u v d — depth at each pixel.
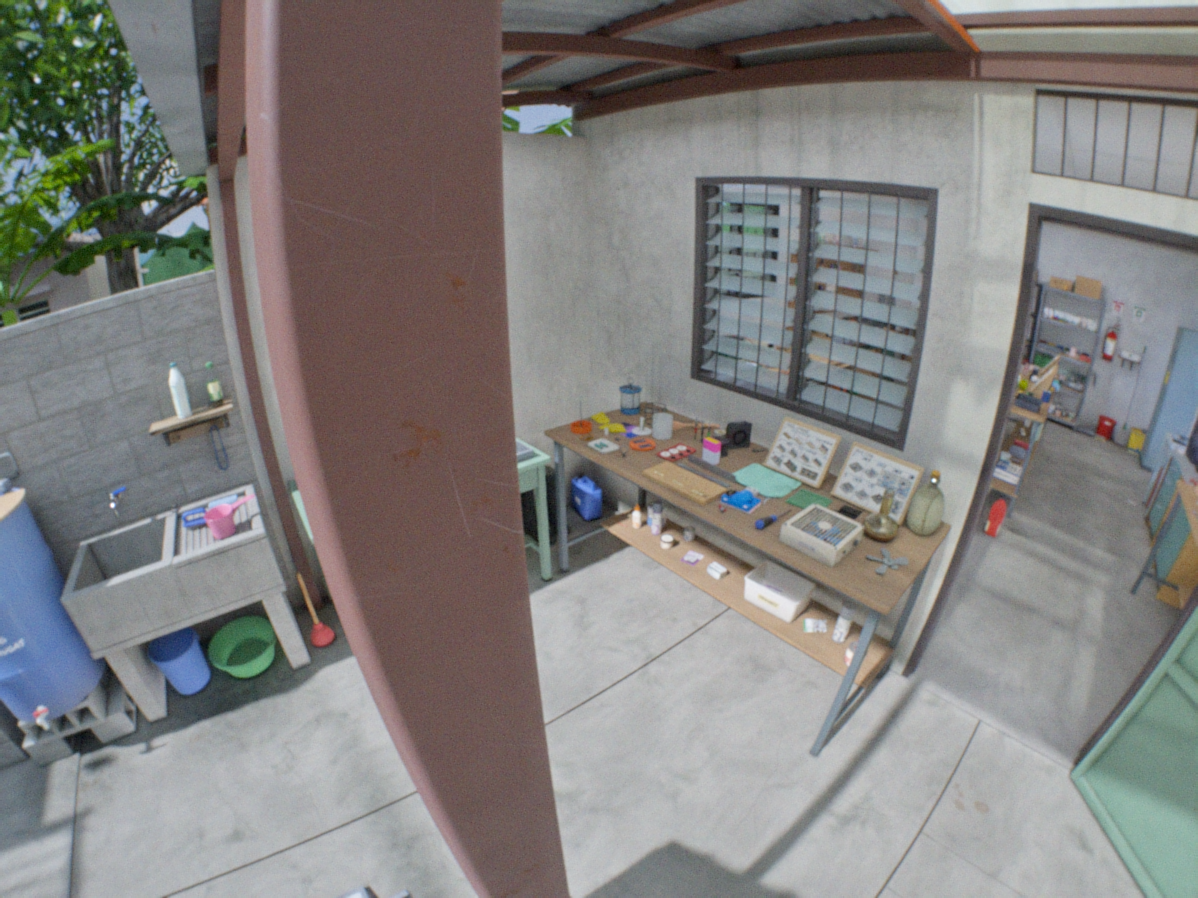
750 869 1.387
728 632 2.510
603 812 1.643
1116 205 0.976
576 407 3.453
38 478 1.509
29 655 1.233
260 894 1.178
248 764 1.664
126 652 1.611
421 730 0.190
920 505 1.668
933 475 1.642
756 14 1.334
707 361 2.704
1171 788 0.930
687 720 2.031
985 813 1.377
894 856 1.325
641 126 2.424
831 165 1.748
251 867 1.261
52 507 1.582
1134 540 2.819
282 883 1.237
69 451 1.592
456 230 0.136
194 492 2.073
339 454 0.137
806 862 1.378
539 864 0.301
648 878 1.391
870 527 1.703
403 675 0.176
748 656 2.350
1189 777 0.877
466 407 0.158
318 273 0.116
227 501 2.076
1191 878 0.751
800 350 2.213
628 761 1.854
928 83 1.304
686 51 1.671
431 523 0.164
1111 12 0.692
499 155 0.135
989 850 1.237
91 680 1.511
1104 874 0.994
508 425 0.171
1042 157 2.030
